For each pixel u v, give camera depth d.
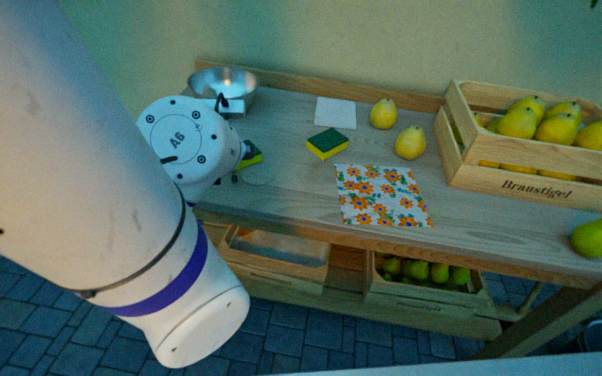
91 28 1.103
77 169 0.139
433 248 0.669
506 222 0.719
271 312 1.331
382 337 1.294
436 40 0.957
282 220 0.684
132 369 1.128
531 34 0.907
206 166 0.334
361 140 0.916
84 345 1.173
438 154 0.899
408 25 0.941
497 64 0.976
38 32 0.115
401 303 1.132
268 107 1.008
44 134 0.123
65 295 1.302
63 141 0.130
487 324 1.150
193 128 0.329
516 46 0.934
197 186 0.384
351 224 0.671
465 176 0.760
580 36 0.892
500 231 0.696
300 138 0.894
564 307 0.814
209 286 0.278
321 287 1.129
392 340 1.291
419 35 0.955
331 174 0.789
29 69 0.113
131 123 0.174
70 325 1.220
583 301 0.763
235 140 0.421
